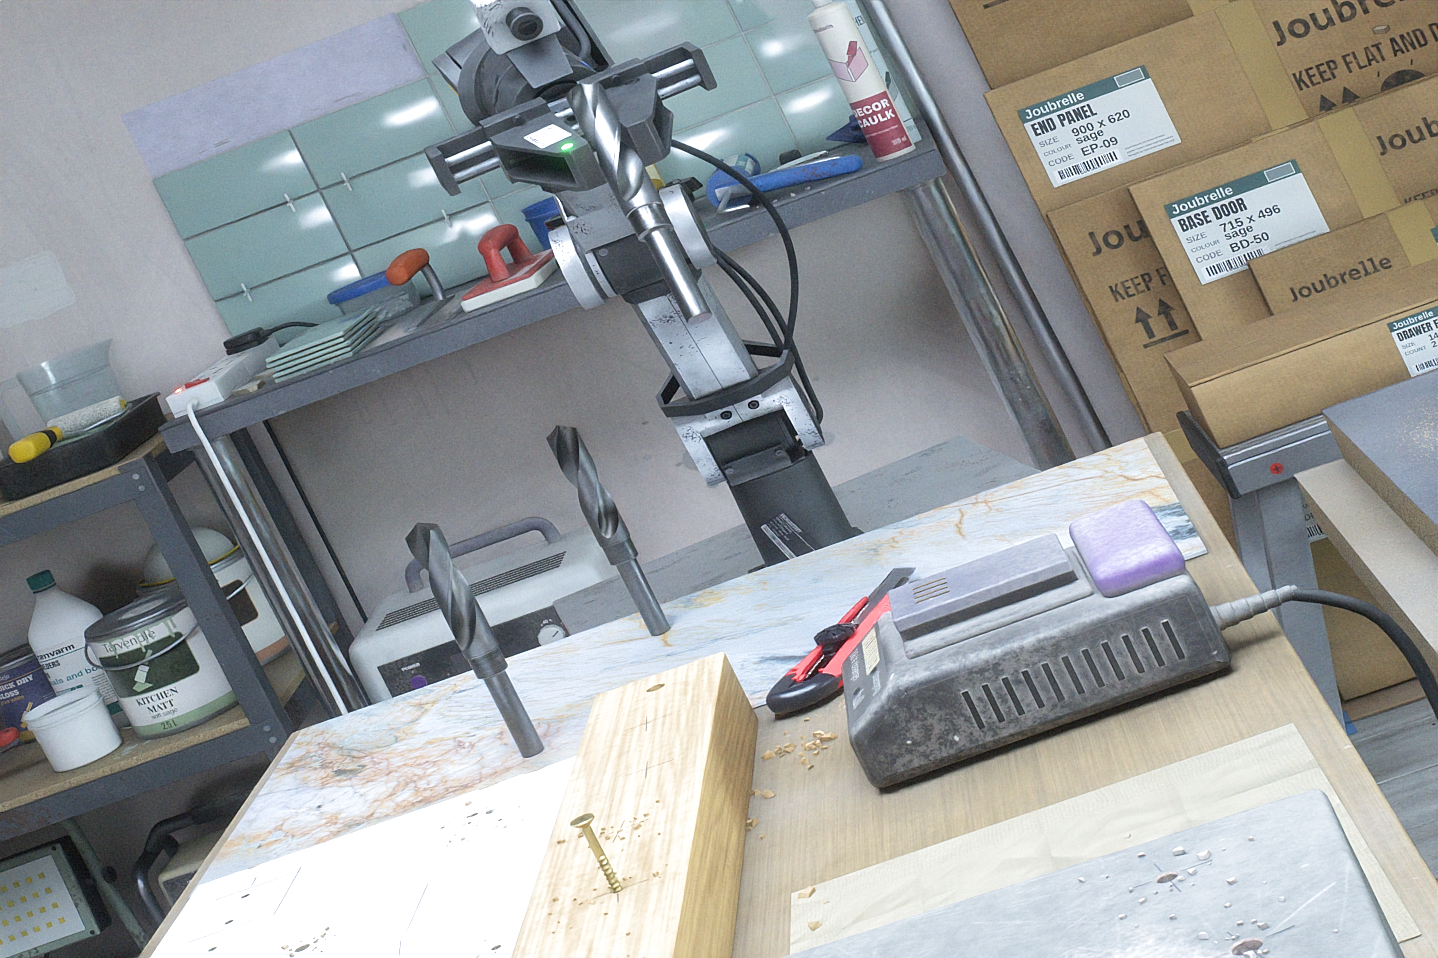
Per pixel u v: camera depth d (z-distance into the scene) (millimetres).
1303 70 3173
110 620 3187
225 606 3056
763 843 1082
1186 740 1019
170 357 3440
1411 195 3097
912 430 3387
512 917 1057
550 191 1524
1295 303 3081
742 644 1400
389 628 3168
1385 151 3100
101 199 3420
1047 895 686
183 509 3465
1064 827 974
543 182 1238
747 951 971
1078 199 3204
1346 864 638
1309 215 3109
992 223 3270
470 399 3421
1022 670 1072
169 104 3397
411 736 1469
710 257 1607
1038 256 3348
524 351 3408
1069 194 3205
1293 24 3173
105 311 3438
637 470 3418
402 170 3379
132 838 3527
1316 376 2670
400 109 3370
